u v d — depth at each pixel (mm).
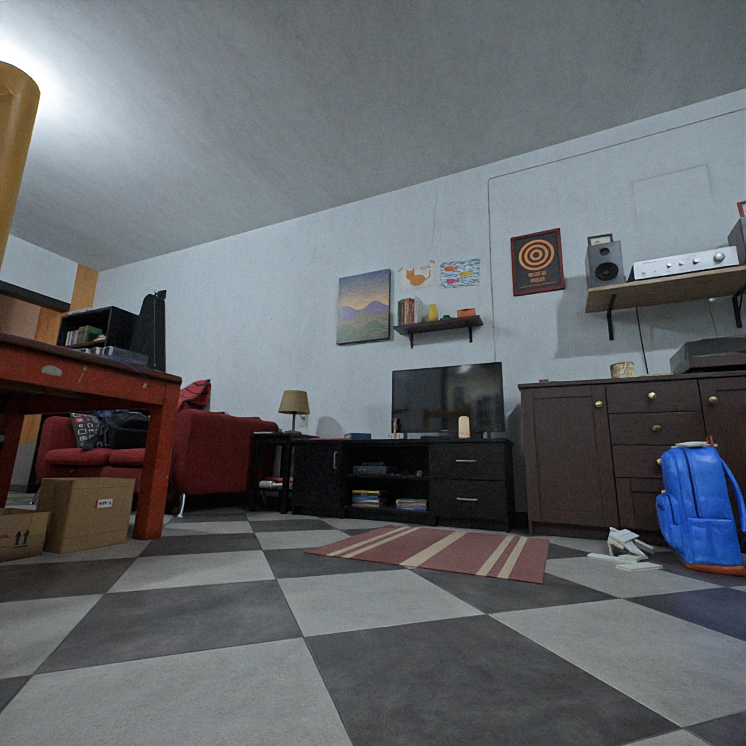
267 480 3198
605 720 563
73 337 4458
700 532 1439
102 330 4666
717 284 2111
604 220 2632
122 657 712
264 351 3612
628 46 2220
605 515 1963
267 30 2169
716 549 1409
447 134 2803
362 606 981
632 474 1952
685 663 738
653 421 1960
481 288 2885
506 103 2562
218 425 2744
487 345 2783
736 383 1861
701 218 2410
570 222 2720
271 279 3755
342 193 3425
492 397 2455
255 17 2109
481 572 1307
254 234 3970
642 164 2607
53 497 1579
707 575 1376
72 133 2883
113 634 804
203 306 4066
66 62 2379
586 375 2490
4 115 761
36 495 3123
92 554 1483
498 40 2194
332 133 2814
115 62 2368
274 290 3711
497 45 2220
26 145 795
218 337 3889
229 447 2836
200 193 3471
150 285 4492
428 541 1825
